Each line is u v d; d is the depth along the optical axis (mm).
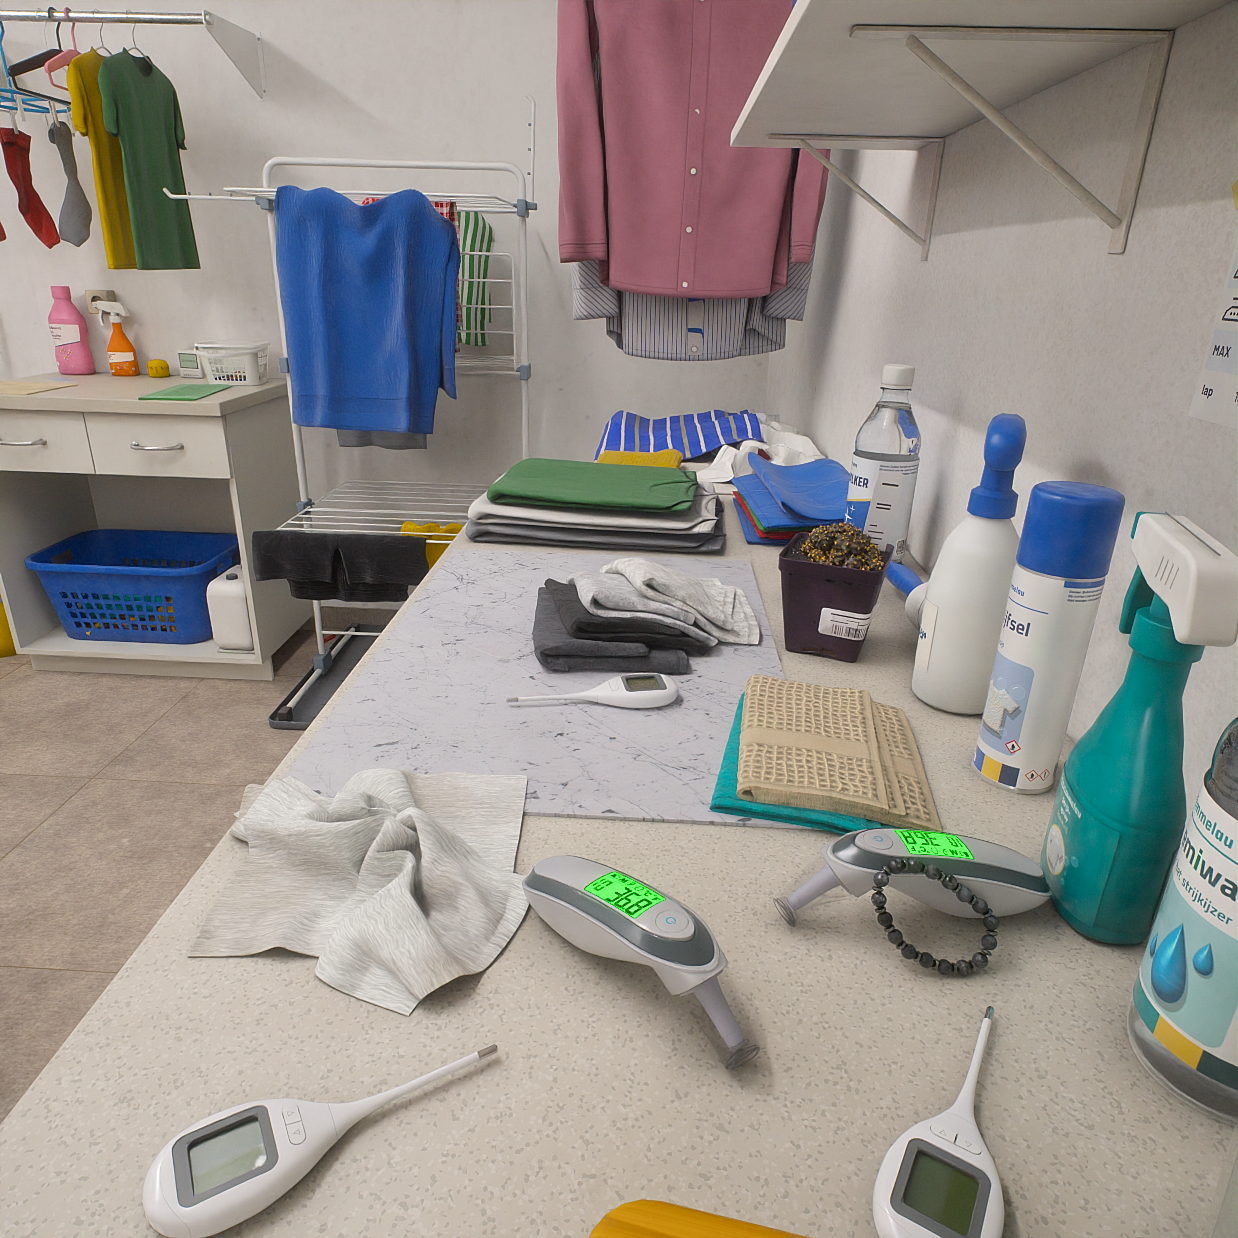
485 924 461
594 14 1467
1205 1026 363
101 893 1784
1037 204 795
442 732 660
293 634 3042
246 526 2487
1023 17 570
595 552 1098
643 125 1520
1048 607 557
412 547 2219
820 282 1866
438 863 483
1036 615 563
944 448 1022
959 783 618
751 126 1024
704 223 1560
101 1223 322
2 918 1709
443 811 564
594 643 757
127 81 2147
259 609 2592
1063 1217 333
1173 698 439
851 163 1603
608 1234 281
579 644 754
